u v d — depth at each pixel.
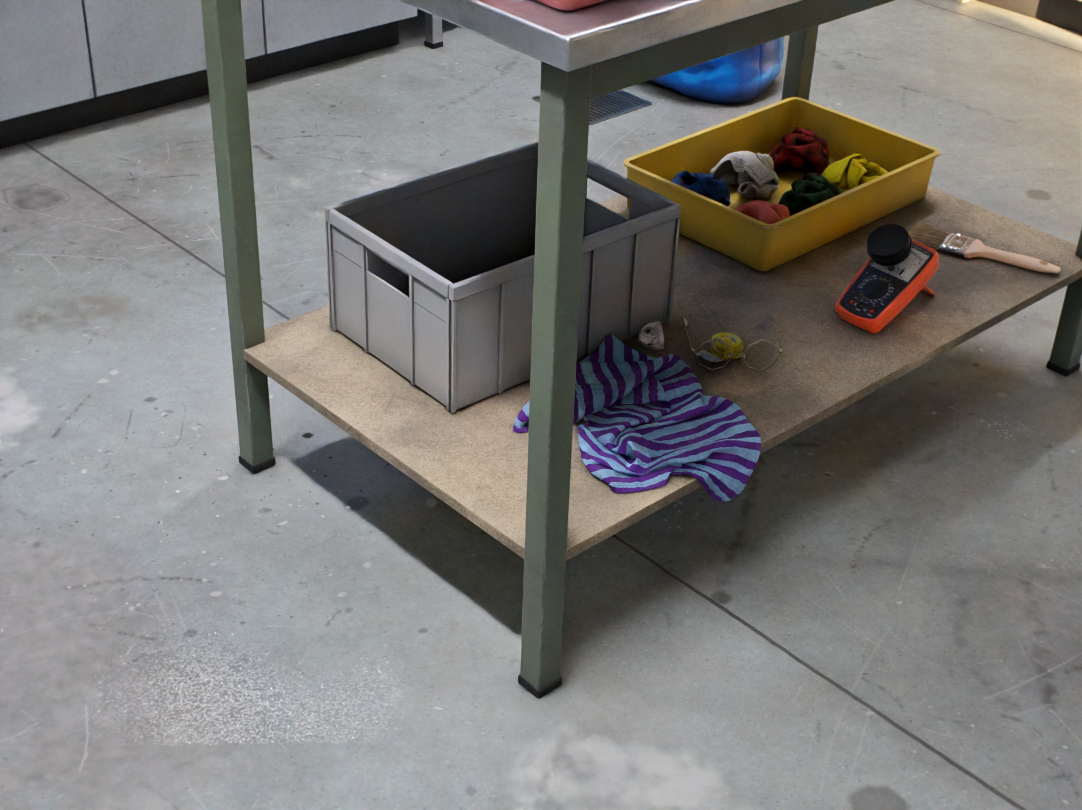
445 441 2.105
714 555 2.273
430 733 1.954
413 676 2.039
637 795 1.879
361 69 3.846
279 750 1.922
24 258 2.967
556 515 1.869
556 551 1.901
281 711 1.978
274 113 3.596
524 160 2.448
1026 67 4.001
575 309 1.730
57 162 3.333
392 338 2.219
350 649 2.079
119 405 2.554
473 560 2.245
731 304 2.451
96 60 3.355
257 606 2.146
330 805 1.850
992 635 2.145
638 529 2.319
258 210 3.173
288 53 3.783
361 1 3.766
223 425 2.515
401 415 2.155
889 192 2.700
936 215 2.744
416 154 3.431
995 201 3.321
